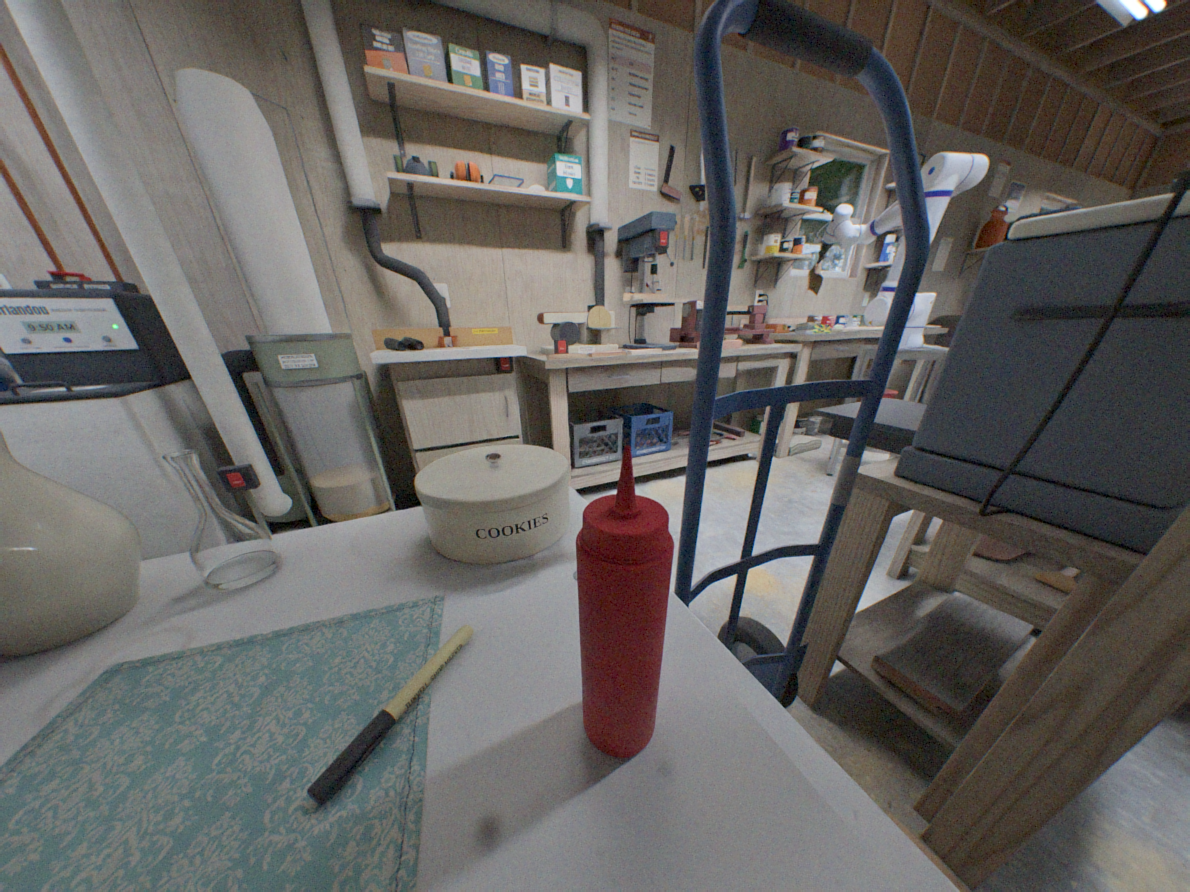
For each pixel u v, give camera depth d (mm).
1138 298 448
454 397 1698
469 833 200
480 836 199
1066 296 497
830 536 652
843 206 2251
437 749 240
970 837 663
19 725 260
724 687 277
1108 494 499
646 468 2310
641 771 226
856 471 595
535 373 2075
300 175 1559
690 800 212
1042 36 3090
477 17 1598
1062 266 495
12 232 1315
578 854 191
